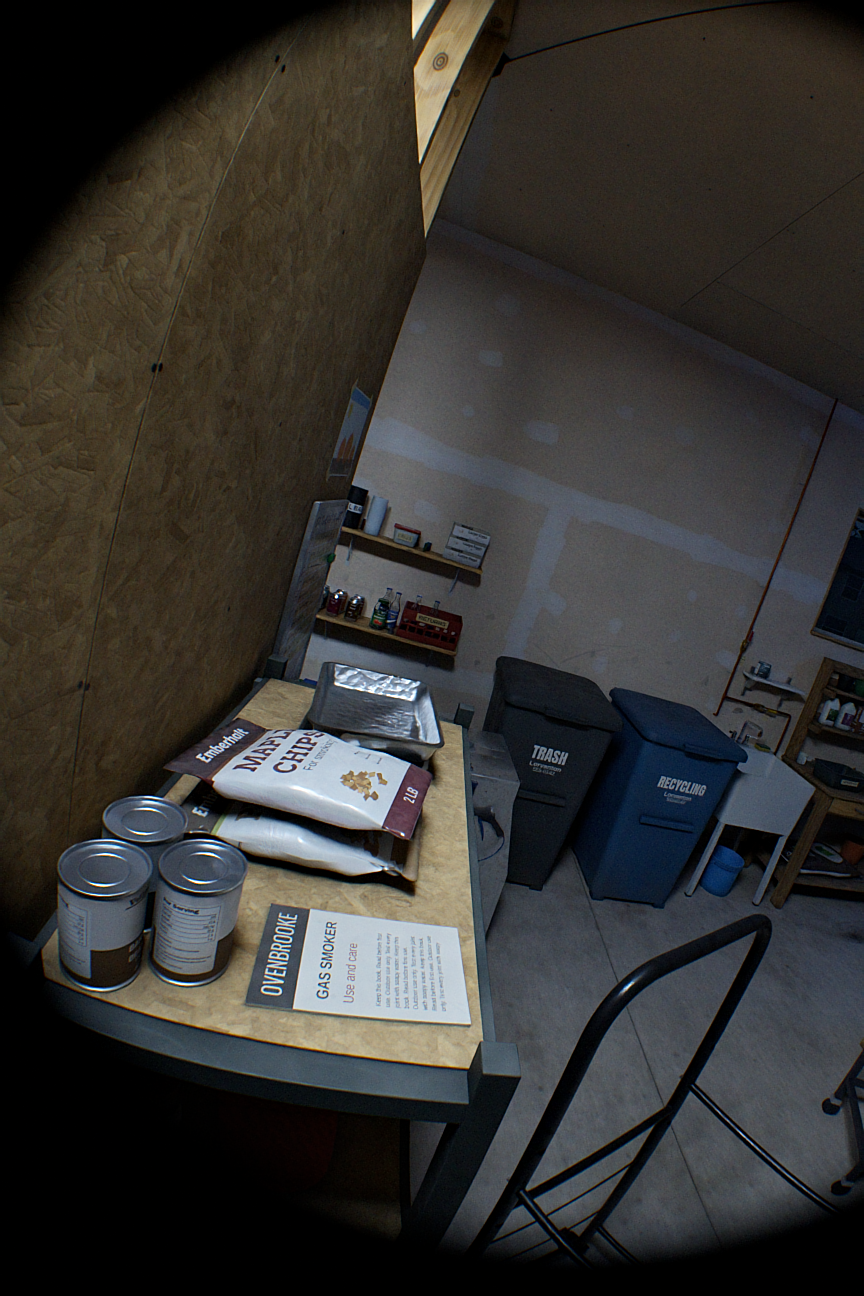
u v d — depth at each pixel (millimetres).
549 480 3263
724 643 3711
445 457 3119
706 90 1478
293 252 658
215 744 713
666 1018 2328
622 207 2260
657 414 3318
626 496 3377
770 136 1579
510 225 2720
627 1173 1170
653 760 2874
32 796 433
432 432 3078
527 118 1856
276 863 666
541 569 3357
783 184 1781
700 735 2952
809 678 3906
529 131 1930
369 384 1429
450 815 918
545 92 1692
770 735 3931
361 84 627
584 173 2100
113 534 478
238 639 985
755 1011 2527
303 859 651
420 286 2913
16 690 383
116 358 394
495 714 2891
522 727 2699
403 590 3214
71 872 403
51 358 319
